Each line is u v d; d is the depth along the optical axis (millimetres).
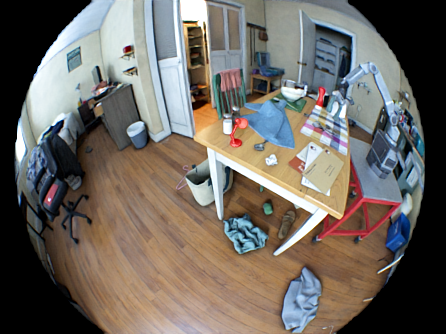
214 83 923
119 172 1524
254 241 914
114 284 626
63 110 1832
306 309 436
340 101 524
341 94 503
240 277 776
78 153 1942
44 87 911
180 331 428
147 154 1726
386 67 758
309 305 457
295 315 446
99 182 1412
